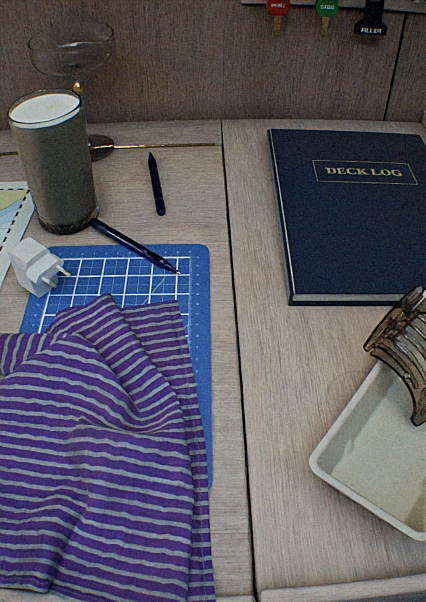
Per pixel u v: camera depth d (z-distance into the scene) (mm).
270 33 643
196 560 328
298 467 378
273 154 638
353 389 424
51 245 552
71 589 306
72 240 557
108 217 583
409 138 668
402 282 482
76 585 309
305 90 705
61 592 304
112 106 718
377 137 668
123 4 609
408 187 589
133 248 532
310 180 597
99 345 441
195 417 404
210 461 379
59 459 378
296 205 564
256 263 529
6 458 377
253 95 711
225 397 421
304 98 715
